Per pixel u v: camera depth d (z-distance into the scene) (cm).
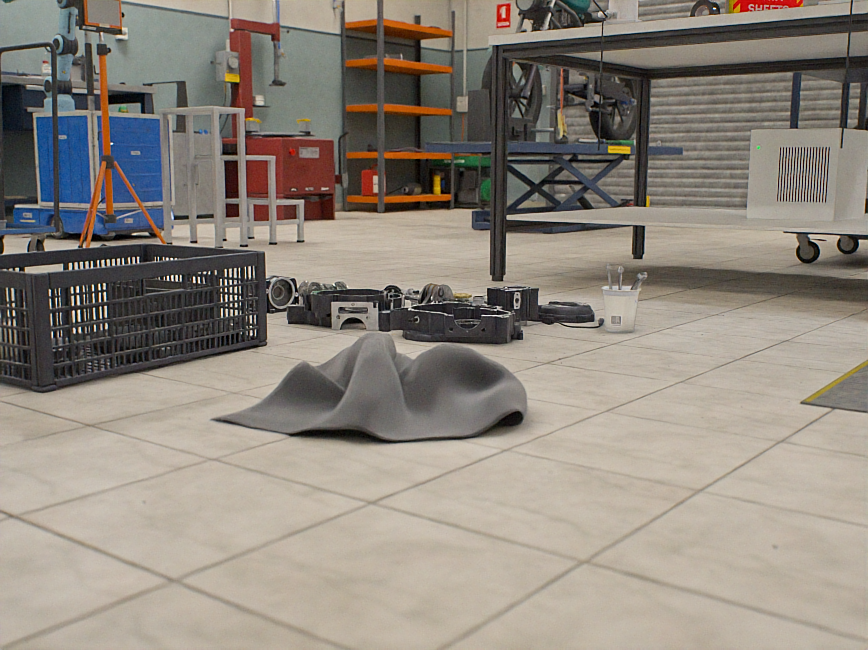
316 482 132.9
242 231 505.8
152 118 555.2
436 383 171.2
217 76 751.5
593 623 92.4
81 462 141.5
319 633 90.2
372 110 856.8
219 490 129.5
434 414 165.9
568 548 110.4
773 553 109.3
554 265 421.8
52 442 151.6
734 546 111.2
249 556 107.8
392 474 136.4
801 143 338.4
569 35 331.6
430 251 487.6
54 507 123.0
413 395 172.4
